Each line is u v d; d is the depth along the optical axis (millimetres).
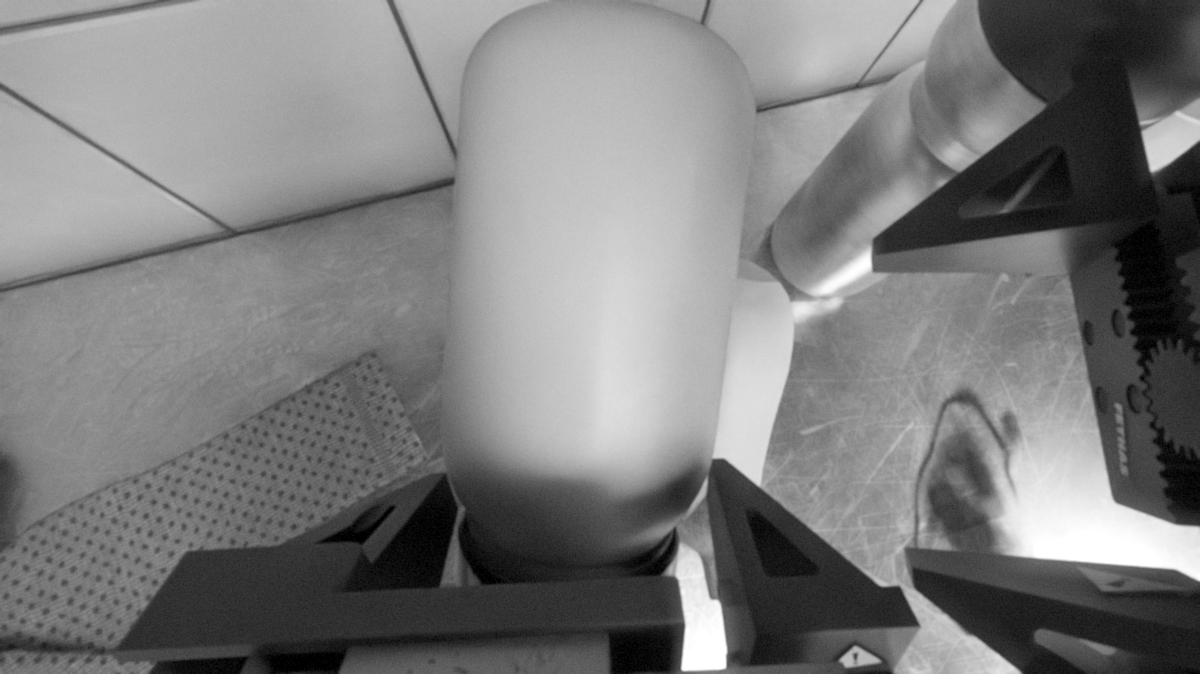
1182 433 90
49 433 281
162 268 309
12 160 226
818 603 99
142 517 268
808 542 111
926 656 278
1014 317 335
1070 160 94
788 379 314
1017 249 105
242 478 277
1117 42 129
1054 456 312
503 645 75
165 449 282
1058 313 338
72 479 276
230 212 304
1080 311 123
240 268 312
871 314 329
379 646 76
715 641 274
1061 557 296
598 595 78
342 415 289
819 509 295
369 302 311
